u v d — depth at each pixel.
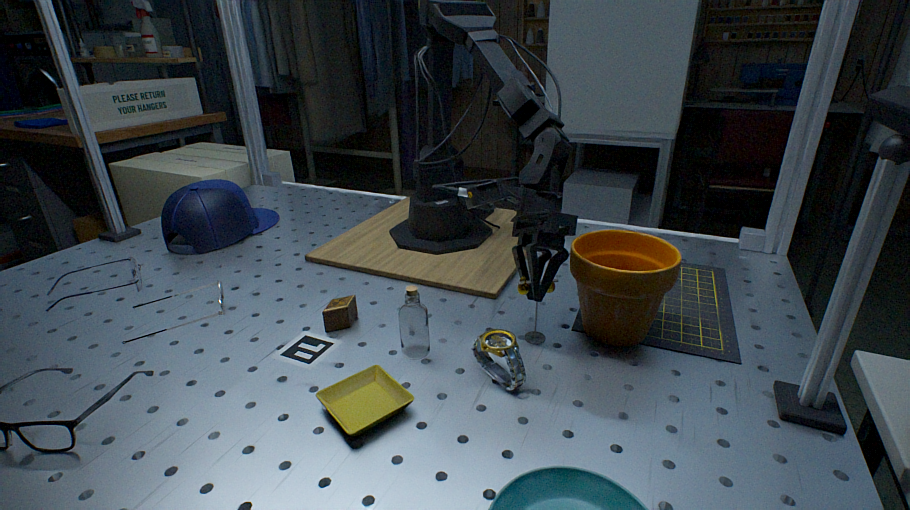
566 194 2.662
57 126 1.856
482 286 0.809
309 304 0.791
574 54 2.249
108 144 1.775
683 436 0.518
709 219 3.319
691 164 3.588
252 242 1.039
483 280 0.829
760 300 0.774
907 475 0.533
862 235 0.455
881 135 1.791
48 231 2.070
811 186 3.036
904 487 0.534
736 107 2.913
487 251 0.940
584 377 0.618
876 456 0.724
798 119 0.834
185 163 1.640
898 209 3.150
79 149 1.736
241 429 0.540
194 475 0.484
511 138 4.120
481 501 0.450
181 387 0.607
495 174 4.308
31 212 2.071
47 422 0.497
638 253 0.705
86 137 0.985
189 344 0.693
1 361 0.665
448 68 0.873
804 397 0.536
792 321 0.717
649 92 2.176
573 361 0.640
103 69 4.578
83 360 0.663
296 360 0.654
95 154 1.009
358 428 0.531
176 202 0.976
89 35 4.430
